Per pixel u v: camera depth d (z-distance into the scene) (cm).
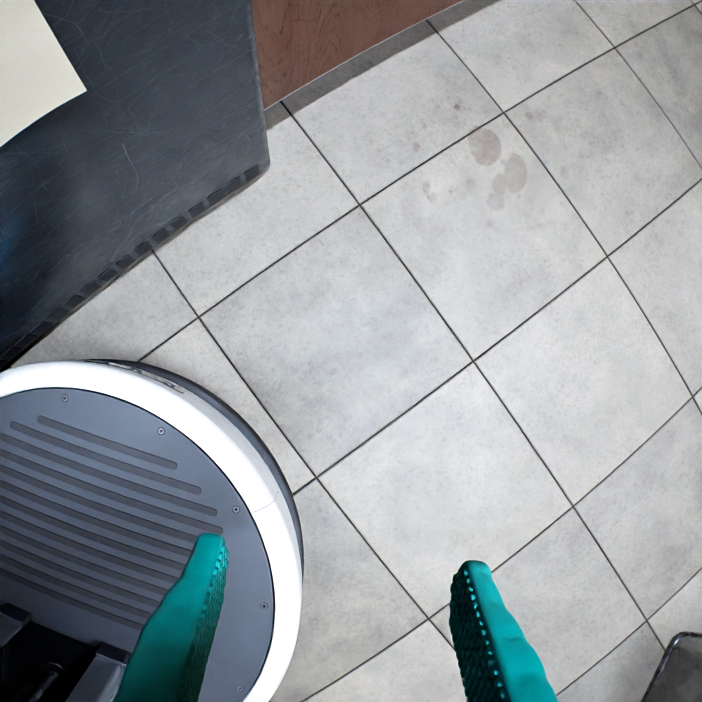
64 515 57.7
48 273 62.1
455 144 90.6
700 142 96.1
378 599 87.0
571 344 91.5
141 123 48.1
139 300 84.6
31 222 49.3
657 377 93.1
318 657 85.6
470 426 89.3
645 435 92.5
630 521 91.8
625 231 93.3
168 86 45.4
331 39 64.9
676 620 92.5
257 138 69.3
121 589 57.9
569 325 91.6
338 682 85.7
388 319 88.5
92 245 64.5
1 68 28.7
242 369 85.9
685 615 92.8
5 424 57.3
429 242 89.5
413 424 88.4
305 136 88.1
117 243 69.4
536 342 90.9
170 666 9.7
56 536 57.3
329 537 86.5
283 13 52.9
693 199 95.3
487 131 91.3
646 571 92.0
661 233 94.2
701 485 93.7
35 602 56.8
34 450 57.4
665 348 93.7
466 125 90.9
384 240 88.9
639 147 94.3
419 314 89.0
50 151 41.7
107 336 83.9
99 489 58.1
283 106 88.0
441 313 89.4
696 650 85.2
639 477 92.3
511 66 92.3
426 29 90.9
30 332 73.9
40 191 45.9
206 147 62.1
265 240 86.9
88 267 69.5
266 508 60.1
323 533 86.4
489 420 89.6
